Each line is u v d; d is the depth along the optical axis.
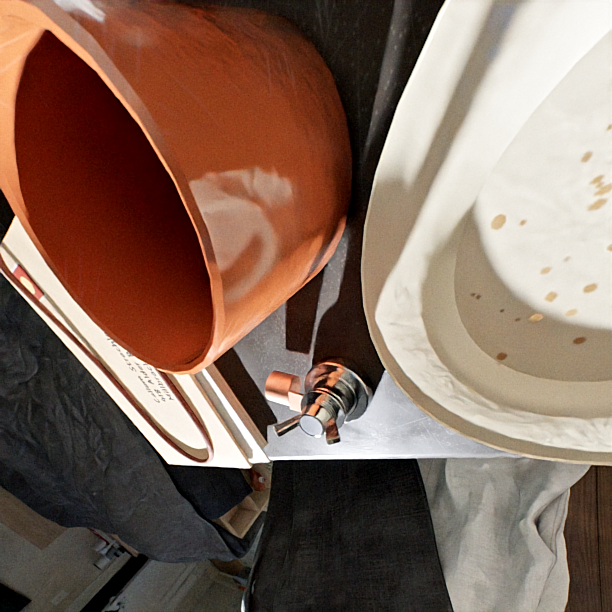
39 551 2.848
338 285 0.170
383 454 0.235
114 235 0.136
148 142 0.134
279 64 0.103
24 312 1.006
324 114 0.114
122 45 0.072
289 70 0.105
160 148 0.073
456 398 0.162
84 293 0.130
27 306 0.997
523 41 0.094
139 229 0.143
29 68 0.093
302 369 0.219
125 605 3.152
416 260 0.133
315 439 0.262
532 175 0.112
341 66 0.122
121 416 1.179
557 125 0.105
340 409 0.189
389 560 0.451
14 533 2.732
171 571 3.603
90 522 2.451
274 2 0.122
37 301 0.284
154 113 0.072
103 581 3.187
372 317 0.154
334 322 0.184
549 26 0.091
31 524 2.763
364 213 0.144
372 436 0.228
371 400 0.204
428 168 0.114
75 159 0.117
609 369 0.136
